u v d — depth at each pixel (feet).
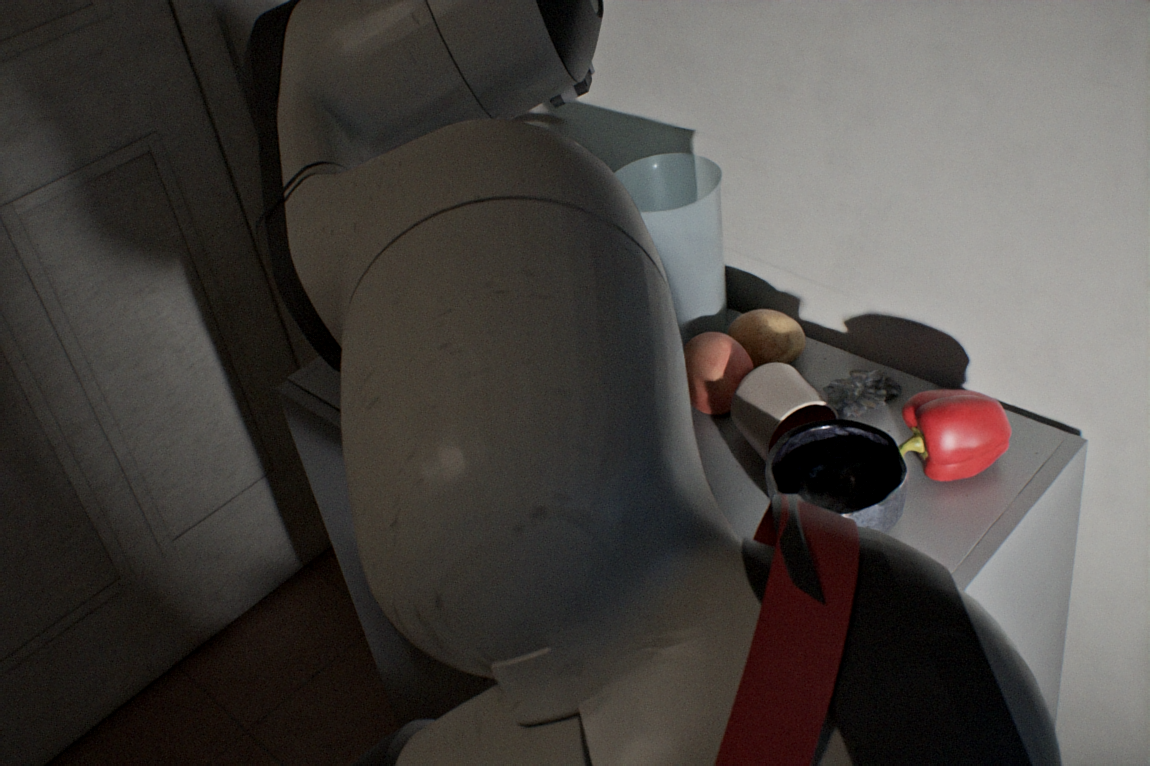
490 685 4.538
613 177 1.296
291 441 7.401
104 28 5.804
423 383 1.009
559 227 1.131
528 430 0.956
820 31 3.614
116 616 6.868
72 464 6.366
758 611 0.984
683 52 4.060
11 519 6.225
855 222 3.895
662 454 1.013
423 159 1.275
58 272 6.004
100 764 6.795
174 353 6.618
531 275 1.068
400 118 1.855
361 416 1.062
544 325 1.027
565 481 0.950
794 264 4.192
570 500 0.951
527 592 0.967
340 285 1.300
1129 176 3.148
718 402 3.875
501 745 1.037
